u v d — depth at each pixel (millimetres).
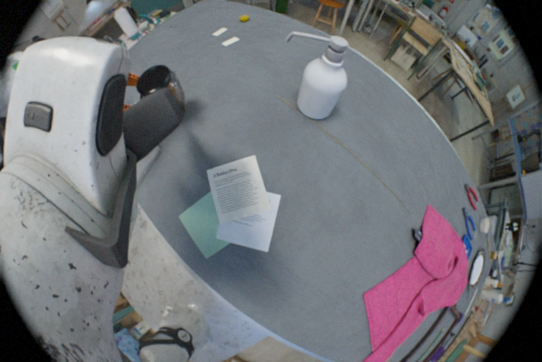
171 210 302
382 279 265
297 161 319
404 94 360
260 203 303
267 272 278
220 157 323
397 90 362
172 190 310
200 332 326
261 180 312
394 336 210
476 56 920
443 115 1374
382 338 222
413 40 1089
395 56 1440
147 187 312
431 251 241
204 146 328
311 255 283
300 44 391
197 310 382
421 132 334
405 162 317
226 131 334
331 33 1605
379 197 302
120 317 588
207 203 304
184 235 292
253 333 366
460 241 252
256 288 271
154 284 396
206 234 292
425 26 738
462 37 1007
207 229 294
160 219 298
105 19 772
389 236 285
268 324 253
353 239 287
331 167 316
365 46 1570
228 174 315
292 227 295
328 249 285
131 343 474
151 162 317
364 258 278
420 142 328
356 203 301
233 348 350
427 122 342
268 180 313
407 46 1188
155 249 422
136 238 427
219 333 364
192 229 294
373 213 296
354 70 371
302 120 337
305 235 291
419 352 181
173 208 303
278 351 918
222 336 362
